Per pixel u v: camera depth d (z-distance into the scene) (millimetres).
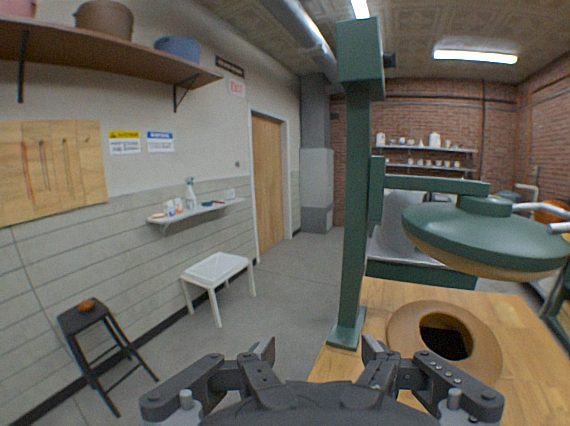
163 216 1429
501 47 1573
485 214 368
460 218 380
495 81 2464
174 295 1696
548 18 820
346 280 602
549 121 1695
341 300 627
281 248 3439
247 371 81
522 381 337
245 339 1571
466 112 2878
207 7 1446
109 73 948
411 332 564
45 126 687
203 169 1892
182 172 1678
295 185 3823
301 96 3517
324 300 2076
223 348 1465
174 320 1691
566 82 1228
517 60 1689
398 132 3515
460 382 61
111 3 587
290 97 3278
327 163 3686
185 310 1811
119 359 1179
